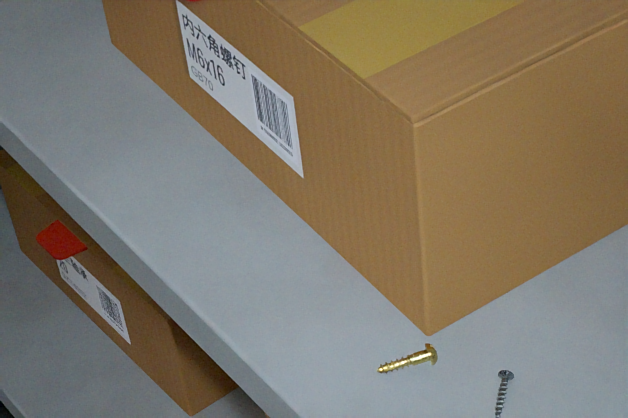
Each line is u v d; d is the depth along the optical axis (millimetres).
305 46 690
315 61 689
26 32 933
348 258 769
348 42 672
